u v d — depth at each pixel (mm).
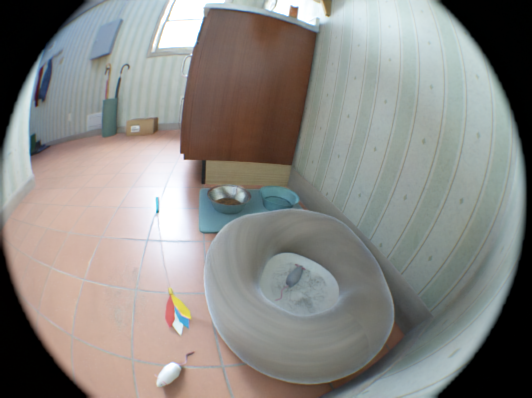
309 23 447
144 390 82
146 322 203
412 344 126
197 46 449
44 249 170
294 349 146
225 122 612
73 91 933
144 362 132
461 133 140
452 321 66
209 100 554
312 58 552
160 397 83
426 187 242
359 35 312
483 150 94
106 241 323
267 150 713
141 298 241
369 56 314
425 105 210
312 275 341
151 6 781
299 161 741
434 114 194
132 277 273
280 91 603
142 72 1333
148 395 76
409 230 280
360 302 200
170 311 236
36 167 481
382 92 316
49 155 743
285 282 319
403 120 278
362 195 423
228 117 606
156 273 305
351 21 312
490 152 76
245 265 265
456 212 169
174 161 893
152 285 276
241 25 421
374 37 265
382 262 333
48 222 248
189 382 131
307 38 498
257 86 573
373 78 329
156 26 1026
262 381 158
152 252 350
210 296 230
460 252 147
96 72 1009
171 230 433
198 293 294
